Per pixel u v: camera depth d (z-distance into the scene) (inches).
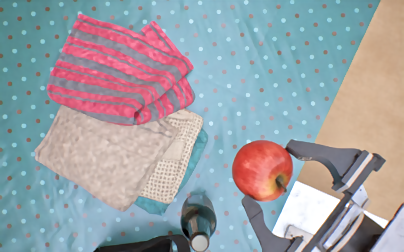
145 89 25.17
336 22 28.38
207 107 28.08
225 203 27.84
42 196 27.75
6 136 27.88
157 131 25.35
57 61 28.11
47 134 27.42
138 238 27.70
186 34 28.26
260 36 28.29
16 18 28.20
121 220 27.73
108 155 24.77
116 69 26.79
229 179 27.90
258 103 28.12
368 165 14.96
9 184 27.76
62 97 26.54
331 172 15.73
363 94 57.14
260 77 28.19
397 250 11.54
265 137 28.03
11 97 27.99
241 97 28.12
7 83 28.02
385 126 57.00
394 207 56.58
